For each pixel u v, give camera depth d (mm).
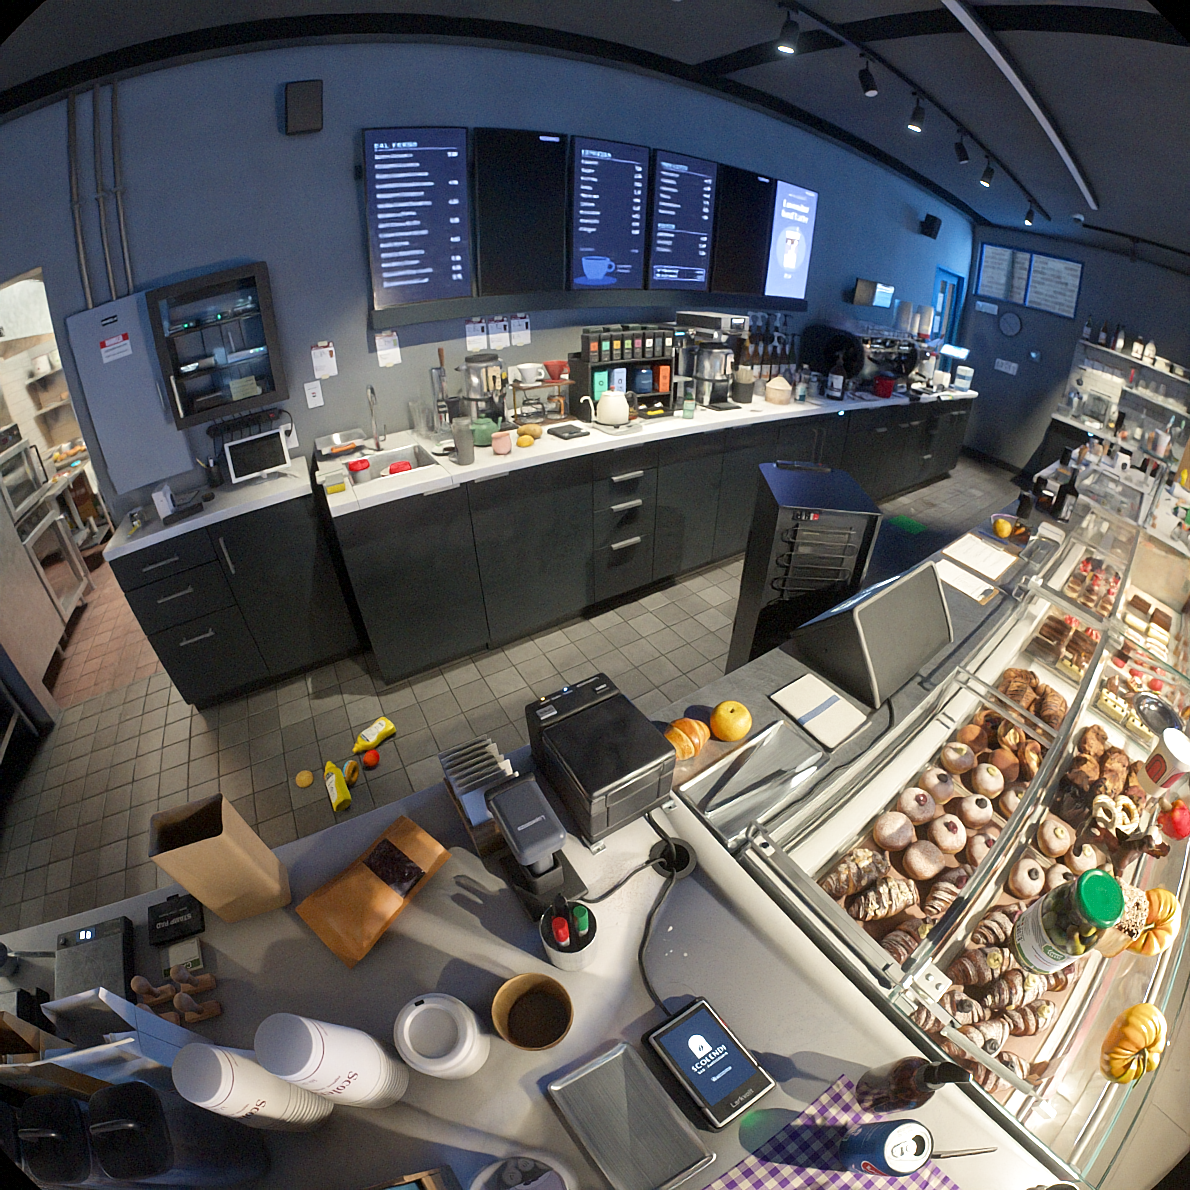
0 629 1500
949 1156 232
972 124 1631
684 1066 416
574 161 1906
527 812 568
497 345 2349
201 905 551
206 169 1241
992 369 4582
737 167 2296
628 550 2485
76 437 3404
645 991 519
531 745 794
